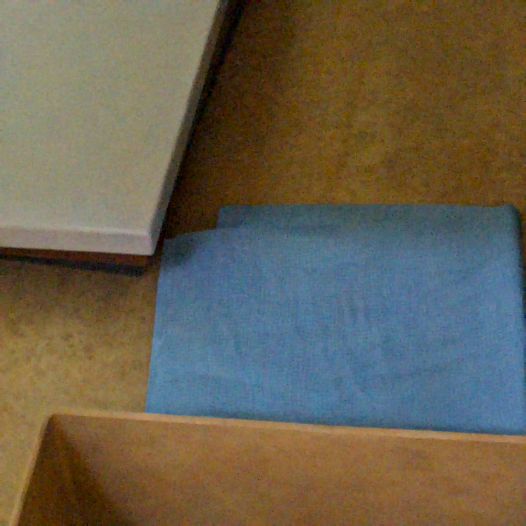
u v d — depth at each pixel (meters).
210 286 0.623
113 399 0.590
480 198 0.650
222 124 0.705
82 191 0.623
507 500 0.492
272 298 0.614
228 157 0.688
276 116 0.705
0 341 0.620
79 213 0.614
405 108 0.699
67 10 0.721
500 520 0.499
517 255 0.608
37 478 0.492
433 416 0.561
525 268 0.617
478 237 0.624
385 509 0.505
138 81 0.673
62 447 0.515
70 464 0.520
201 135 0.701
